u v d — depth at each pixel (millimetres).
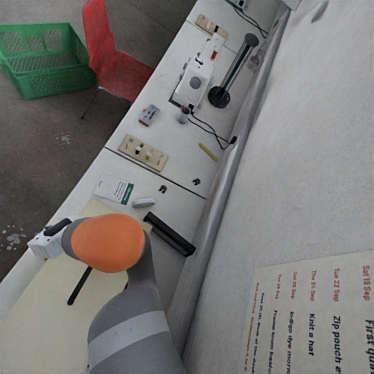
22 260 1027
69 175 1960
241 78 1927
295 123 940
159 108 1558
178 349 923
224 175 1369
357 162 558
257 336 584
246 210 961
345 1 1118
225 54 1970
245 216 943
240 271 786
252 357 573
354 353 390
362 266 432
